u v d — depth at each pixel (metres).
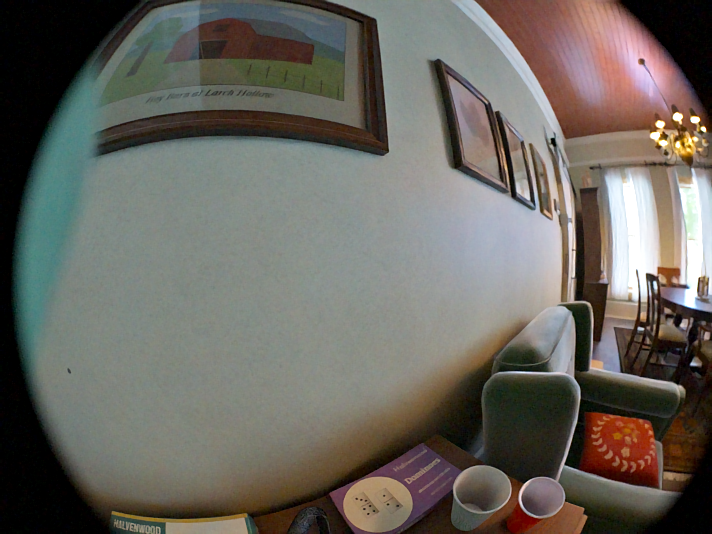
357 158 0.284
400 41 0.307
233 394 0.206
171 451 0.139
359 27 0.237
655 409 0.229
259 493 0.209
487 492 0.190
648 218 1.508
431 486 0.231
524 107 0.901
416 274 0.365
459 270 0.440
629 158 1.534
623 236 1.996
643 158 1.272
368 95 0.266
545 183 0.986
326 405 0.282
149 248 0.142
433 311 0.399
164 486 0.110
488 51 0.655
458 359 0.469
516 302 0.675
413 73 0.336
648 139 1.016
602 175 2.101
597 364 1.064
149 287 0.145
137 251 0.133
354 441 0.315
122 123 0.073
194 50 0.098
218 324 0.198
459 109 0.424
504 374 0.338
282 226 0.235
